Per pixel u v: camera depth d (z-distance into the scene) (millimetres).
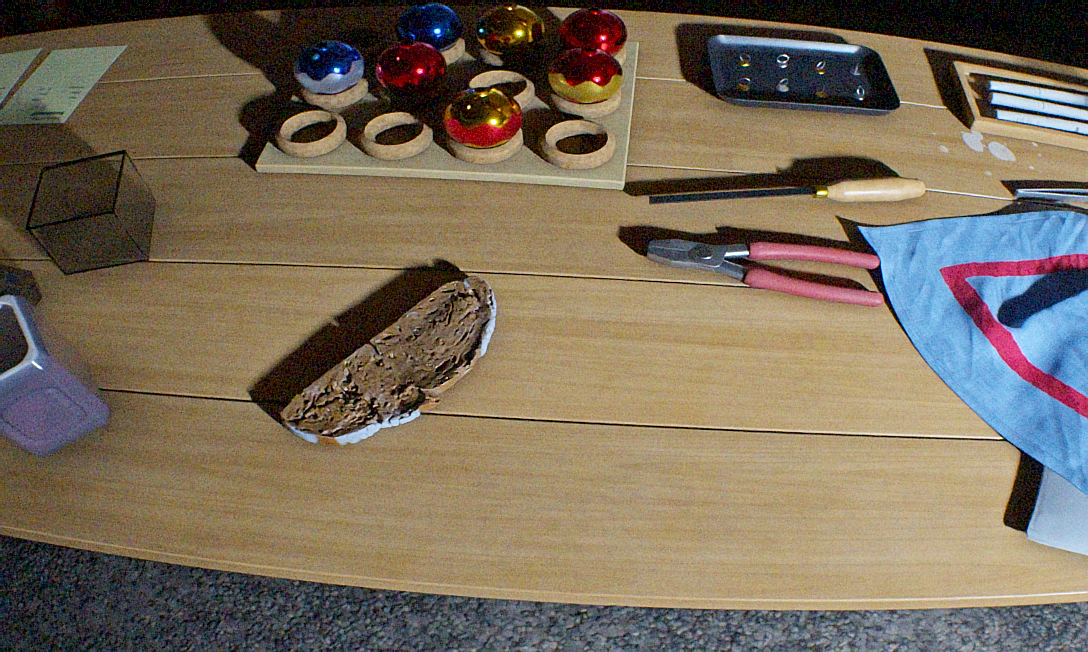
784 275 641
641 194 685
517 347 606
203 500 540
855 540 526
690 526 533
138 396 583
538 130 710
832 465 555
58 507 533
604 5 2259
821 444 564
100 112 760
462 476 552
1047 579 505
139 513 533
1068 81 799
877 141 727
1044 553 515
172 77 785
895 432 569
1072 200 693
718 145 718
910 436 568
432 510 539
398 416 564
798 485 548
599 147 682
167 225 672
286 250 655
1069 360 584
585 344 607
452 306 606
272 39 814
